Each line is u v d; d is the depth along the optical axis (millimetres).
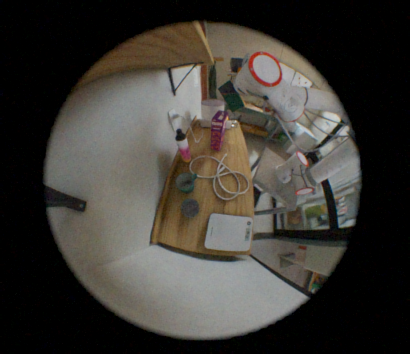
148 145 245
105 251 82
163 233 322
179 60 99
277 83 60
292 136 1266
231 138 575
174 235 319
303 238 398
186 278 142
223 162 476
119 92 76
